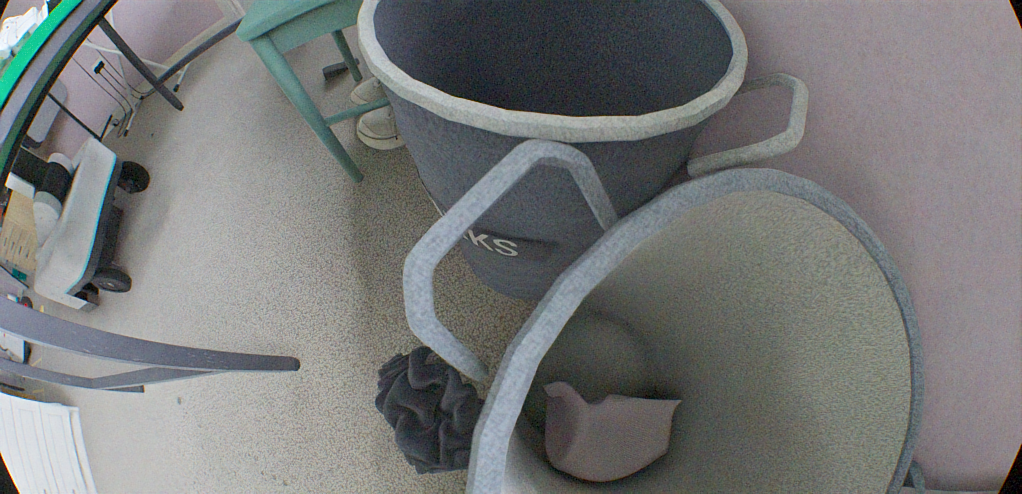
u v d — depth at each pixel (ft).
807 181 0.388
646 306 1.390
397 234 2.158
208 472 1.429
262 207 2.282
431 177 0.826
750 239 0.611
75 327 0.358
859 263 0.413
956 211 0.227
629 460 1.073
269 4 0.987
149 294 1.989
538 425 1.685
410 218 2.198
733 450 0.795
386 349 1.879
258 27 0.946
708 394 1.122
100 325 1.806
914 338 0.272
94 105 2.568
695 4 0.662
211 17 3.309
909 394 0.252
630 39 0.993
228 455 1.522
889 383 0.323
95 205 1.453
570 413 1.172
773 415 0.703
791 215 0.473
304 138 2.526
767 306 0.762
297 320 1.941
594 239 0.971
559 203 0.656
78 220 1.194
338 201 2.269
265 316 1.948
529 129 0.429
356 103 2.419
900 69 0.294
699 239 0.683
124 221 2.347
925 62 0.210
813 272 0.542
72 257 1.110
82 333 0.386
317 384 1.785
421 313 0.331
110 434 1.292
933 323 0.305
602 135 0.427
